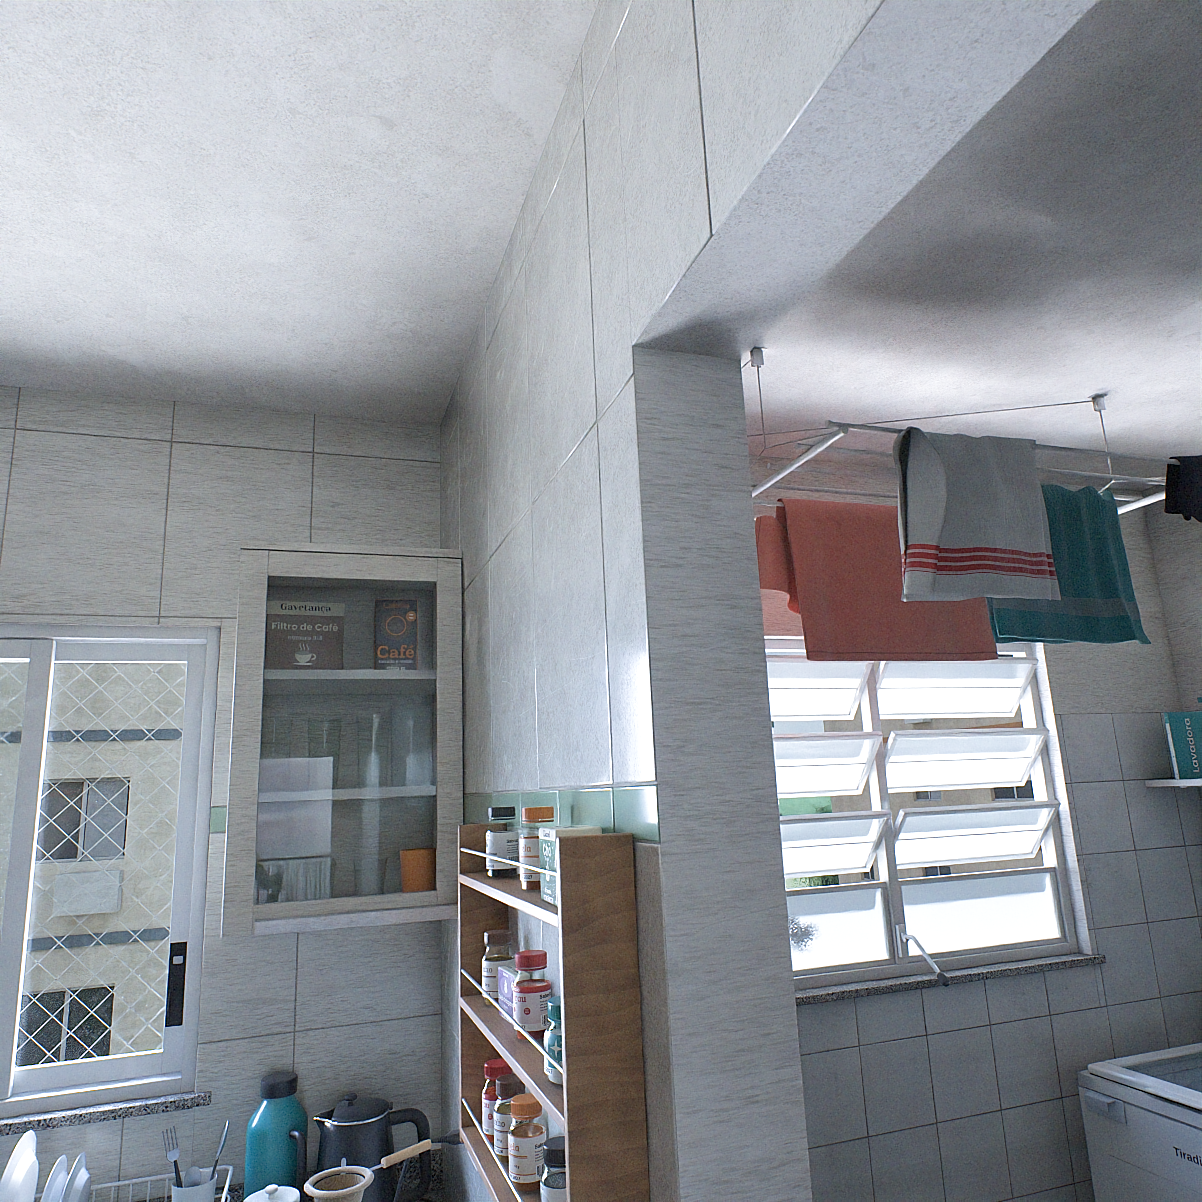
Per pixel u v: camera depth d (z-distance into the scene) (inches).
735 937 30.82
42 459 73.82
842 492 75.77
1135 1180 82.42
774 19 24.73
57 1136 63.95
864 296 66.49
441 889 64.79
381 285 62.28
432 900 64.41
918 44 21.21
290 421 81.39
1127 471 108.33
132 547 74.54
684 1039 29.43
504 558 56.16
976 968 92.82
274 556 66.29
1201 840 105.83
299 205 53.60
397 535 82.22
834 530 78.60
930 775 99.85
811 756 93.06
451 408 79.46
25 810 68.60
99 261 58.15
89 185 51.09
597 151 40.16
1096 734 104.24
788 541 78.29
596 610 38.11
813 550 77.21
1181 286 67.08
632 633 33.86
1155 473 109.53
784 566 76.62
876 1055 86.02
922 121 23.71
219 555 76.69
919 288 65.74
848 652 76.21
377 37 42.07
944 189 54.78
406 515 82.94
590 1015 30.94
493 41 42.58
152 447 76.90
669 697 32.06
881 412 87.65
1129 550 113.02
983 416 89.75
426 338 69.71
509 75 44.63
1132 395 86.31
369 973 73.06
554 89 45.65
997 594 61.43
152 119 46.43
